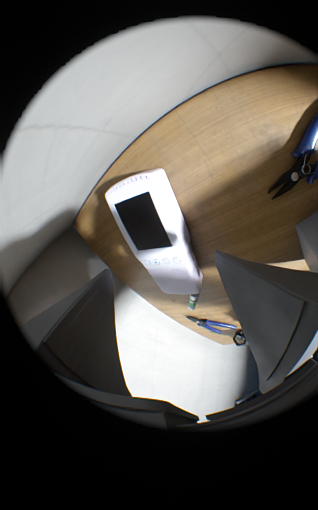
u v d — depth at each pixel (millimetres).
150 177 96
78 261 189
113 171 124
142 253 137
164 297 229
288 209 119
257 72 60
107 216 155
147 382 147
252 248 148
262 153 99
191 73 51
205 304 222
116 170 124
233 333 301
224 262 80
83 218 165
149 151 111
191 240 154
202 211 134
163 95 66
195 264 159
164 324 293
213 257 162
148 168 120
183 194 128
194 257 159
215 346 405
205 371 287
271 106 76
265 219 129
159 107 80
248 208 126
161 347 242
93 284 55
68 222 162
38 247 100
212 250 157
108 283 71
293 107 71
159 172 107
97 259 228
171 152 110
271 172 106
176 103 87
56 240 159
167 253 131
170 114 93
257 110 81
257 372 576
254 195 119
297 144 88
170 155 111
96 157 87
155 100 67
